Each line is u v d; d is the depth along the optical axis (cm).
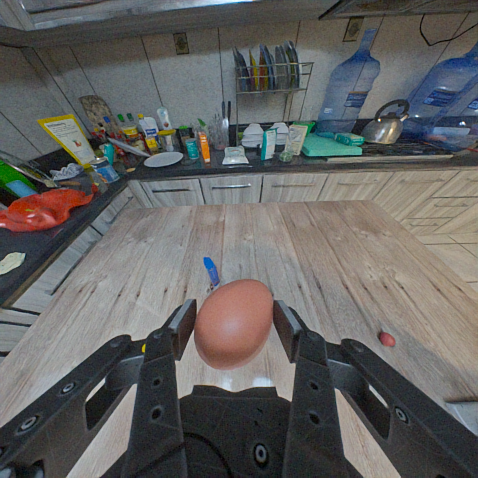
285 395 26.7
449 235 137.7
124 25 66.8
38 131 88.1
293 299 38.7
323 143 92.8
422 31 78.4
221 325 8.9
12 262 42.3
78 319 37.9
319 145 90.4
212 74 94.2
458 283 38.6
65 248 56.3
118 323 36.8
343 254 47.4
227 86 98.8
